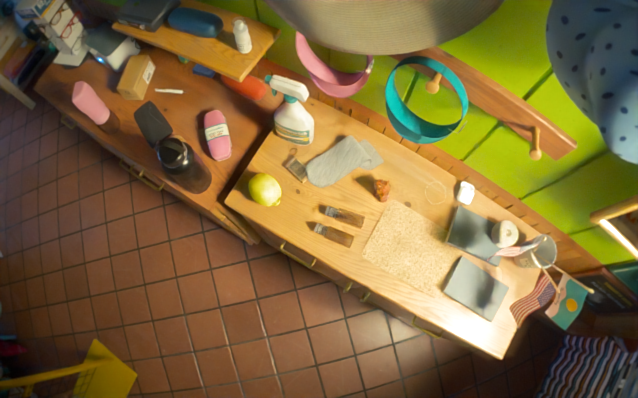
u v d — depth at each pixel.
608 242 0.729
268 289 1.790
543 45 0.423
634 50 0.194
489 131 0.722
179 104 1.069
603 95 0.247
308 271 1.812
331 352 1.723
